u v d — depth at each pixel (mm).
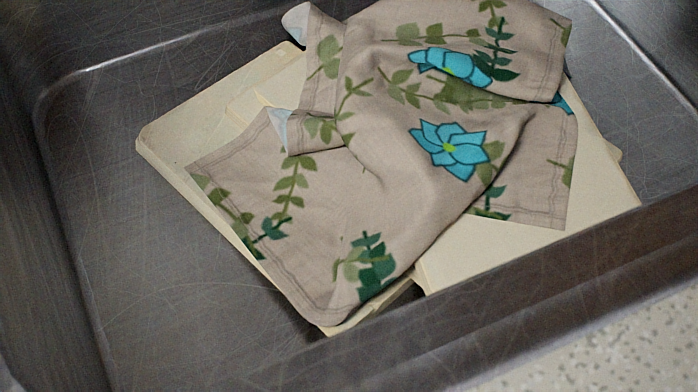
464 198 485
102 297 508
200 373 478
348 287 469
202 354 485
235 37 643
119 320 499
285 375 292
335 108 517
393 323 304
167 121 577
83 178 563
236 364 481
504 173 513
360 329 303
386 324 304
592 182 509
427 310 307
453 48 542
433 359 294
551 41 582
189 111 583
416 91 539
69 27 592
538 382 292
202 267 520
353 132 502
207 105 587
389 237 476
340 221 522
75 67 617
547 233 487
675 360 297
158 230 537
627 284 311
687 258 317
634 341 301
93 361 457
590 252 321
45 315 387
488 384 292
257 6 651
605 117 591
